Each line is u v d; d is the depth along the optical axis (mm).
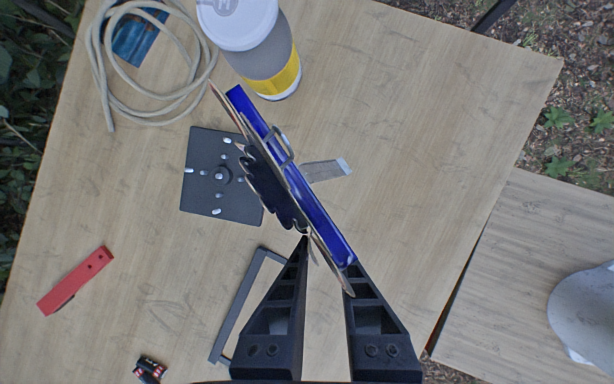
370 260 321
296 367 91
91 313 384
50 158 378
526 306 400
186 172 336
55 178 379
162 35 342
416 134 305
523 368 406
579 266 386
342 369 335
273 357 84
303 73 319
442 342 421
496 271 403
